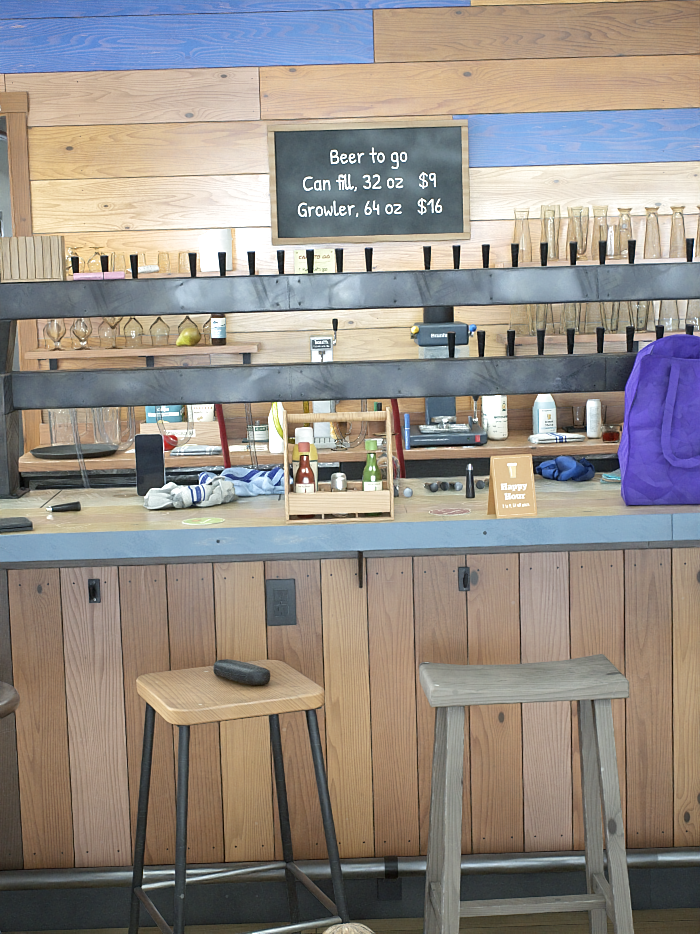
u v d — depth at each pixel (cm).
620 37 688.8
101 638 407.3
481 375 451.0
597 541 379.1
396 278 459.4
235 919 416.2
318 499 380.4
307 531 377.7
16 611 406.2
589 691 347.0
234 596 406.8
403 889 416.0
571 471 439.0
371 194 692.6
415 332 644.3
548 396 673.2
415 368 450.4
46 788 411.7
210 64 687.3
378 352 702.9
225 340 676.9
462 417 704.7
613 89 691.3
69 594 405.9
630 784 414.1
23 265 457.7
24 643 407.2
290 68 688.1
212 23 685.3
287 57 687.4
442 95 690.4
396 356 703.2
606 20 687.9
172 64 687.0
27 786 411.6
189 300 459.1
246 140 691.3
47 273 458.2
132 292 458.6
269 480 432.4
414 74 689.2
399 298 460.0
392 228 694.4
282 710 339.8
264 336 701.3
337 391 450.8
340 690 410.1
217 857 414.6
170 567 405.6
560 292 460.6
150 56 686.5
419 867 394.7
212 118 689.9
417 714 411.1
